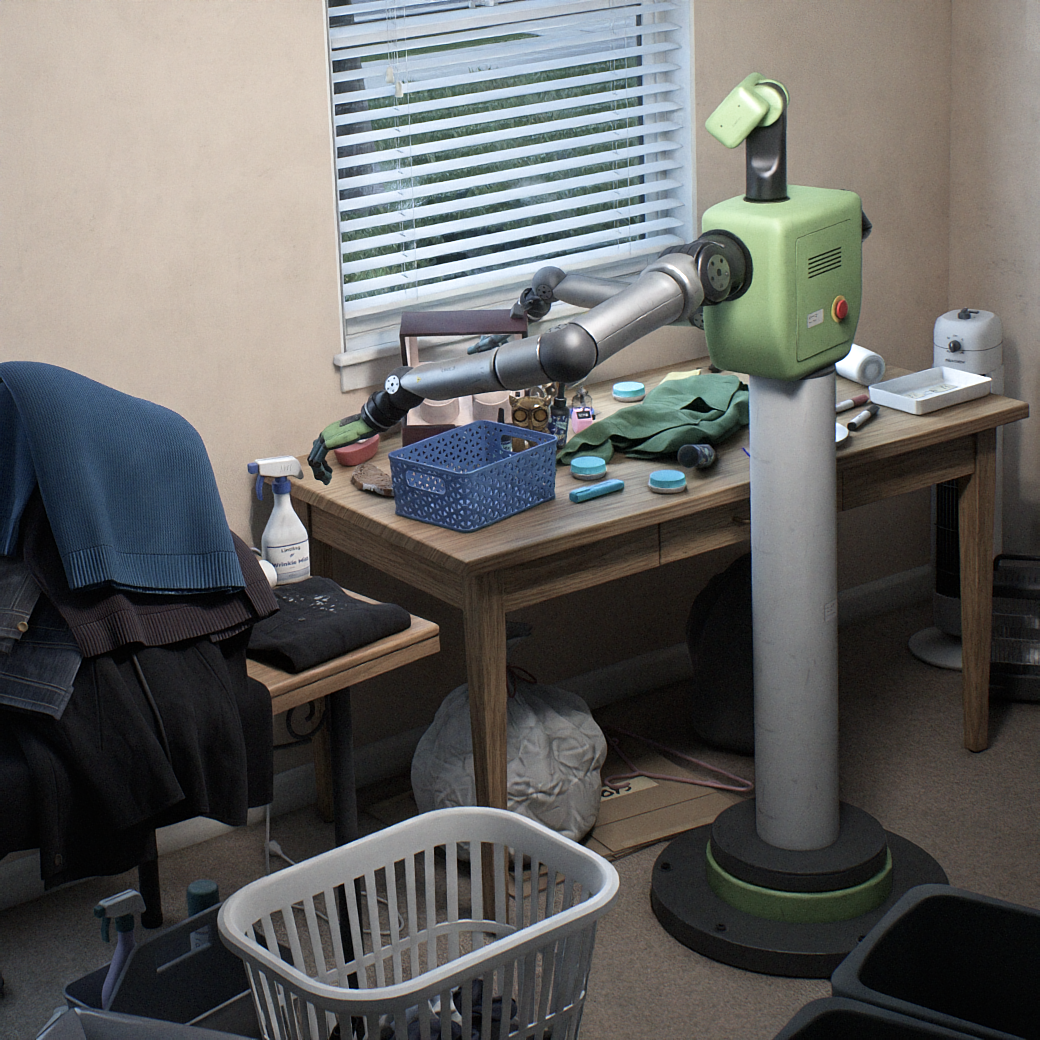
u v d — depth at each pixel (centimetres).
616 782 502.6
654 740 524.7
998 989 276.4
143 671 362.9
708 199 535.1
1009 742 515.7
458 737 468.6
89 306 455.5
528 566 434.6
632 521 439.8
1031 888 455.5
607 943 442.9
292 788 500.1
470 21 502.1
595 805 475.9
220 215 467.5
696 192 532.9
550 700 474.2
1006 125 557.6
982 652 505.4
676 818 485.8
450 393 399.5
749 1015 417.6
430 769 469.8
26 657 359.6
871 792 496.1
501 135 504.6
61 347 453.8
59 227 449.1
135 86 452.5
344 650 387.7
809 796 440.4
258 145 469.4
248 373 477.5
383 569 456.5
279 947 425.5
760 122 417.3
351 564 499.6
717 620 510.2
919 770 504.8
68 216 449.7
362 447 474.9
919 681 548.1
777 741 439.4
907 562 590.9
